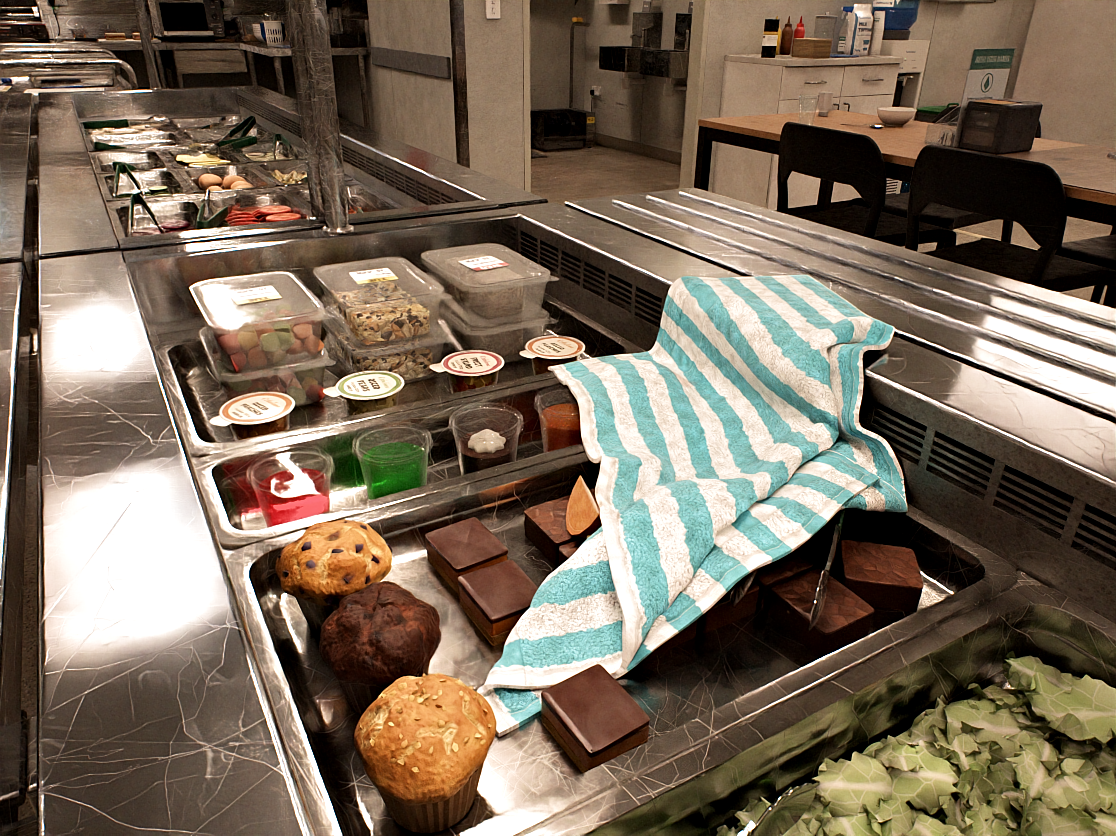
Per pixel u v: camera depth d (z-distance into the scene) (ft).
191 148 7.225
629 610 1.819
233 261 3.477
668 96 21.289
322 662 1.893
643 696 1.811
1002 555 2.099
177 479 1.773
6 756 1.182
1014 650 1.959
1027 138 8.625
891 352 2.480
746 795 1.575
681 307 3.019
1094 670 1.865
